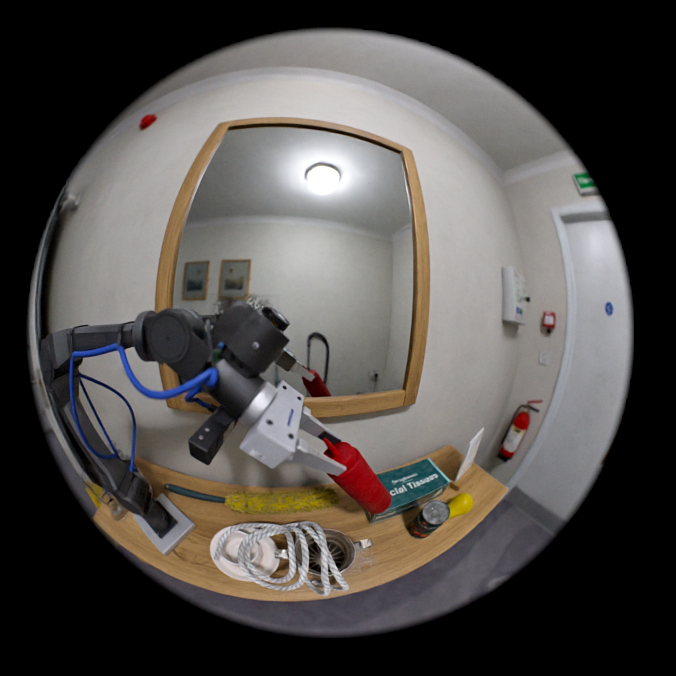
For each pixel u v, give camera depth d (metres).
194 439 0.119
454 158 0.383
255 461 0.342
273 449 0.126
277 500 0.276
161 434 0.269
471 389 0.508
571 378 0.269
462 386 0.486
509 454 0.501
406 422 0.434
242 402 0.147
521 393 0.621
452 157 0.380
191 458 0.297
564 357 0.326
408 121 0.310
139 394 0.246
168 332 0.114
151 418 0.259
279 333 0.165
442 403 0.466
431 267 0.389
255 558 0.097
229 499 0.240
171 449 0.279
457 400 0.490
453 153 0.380
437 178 0.368
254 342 0.154
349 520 0.252
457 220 0.402
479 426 0.601
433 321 0.409
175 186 0.205
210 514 0.189
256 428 0.123
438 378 0.442
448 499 0.255
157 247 0.227
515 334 0.601
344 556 0.129
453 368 0.456
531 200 0.349
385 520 0.241
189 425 0.292
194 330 0.135
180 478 0.251
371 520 0.236
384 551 0.150
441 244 0.391
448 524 0.173
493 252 0.473
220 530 0.148
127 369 0.080
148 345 0.108
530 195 0.336
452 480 0.305
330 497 0.302
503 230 0.502
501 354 0.559
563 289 0.322
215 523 0.169
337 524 0.241
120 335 0.084
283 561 0.123
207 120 0.155
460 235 0.410
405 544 0.157
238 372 0.156
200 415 0.298
